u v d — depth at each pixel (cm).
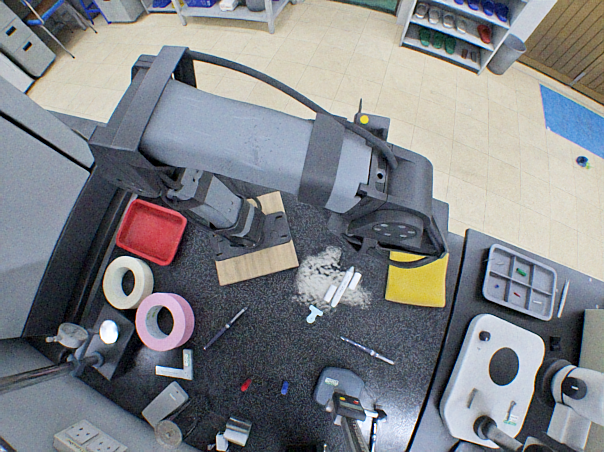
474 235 59.9
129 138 13.9
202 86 173.4
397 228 19.5
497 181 151.9
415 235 20.1
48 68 192.7
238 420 47.6
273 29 185.3
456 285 57.9
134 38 196.6
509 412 44.2
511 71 183.5
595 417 23.5
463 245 60.7
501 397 45.7
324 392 48.0
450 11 164.3
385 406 49.4
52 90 182.3
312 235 60.0
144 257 55.6
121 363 48.7
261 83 172.7
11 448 25.3
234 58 181.3
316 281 57.2
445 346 52.8
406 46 184.1
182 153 16.7
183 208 30.5
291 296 56.4
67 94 179.2
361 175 17.4
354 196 17.9
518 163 156.2
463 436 43.7
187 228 60.6
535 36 161.0
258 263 57.1
